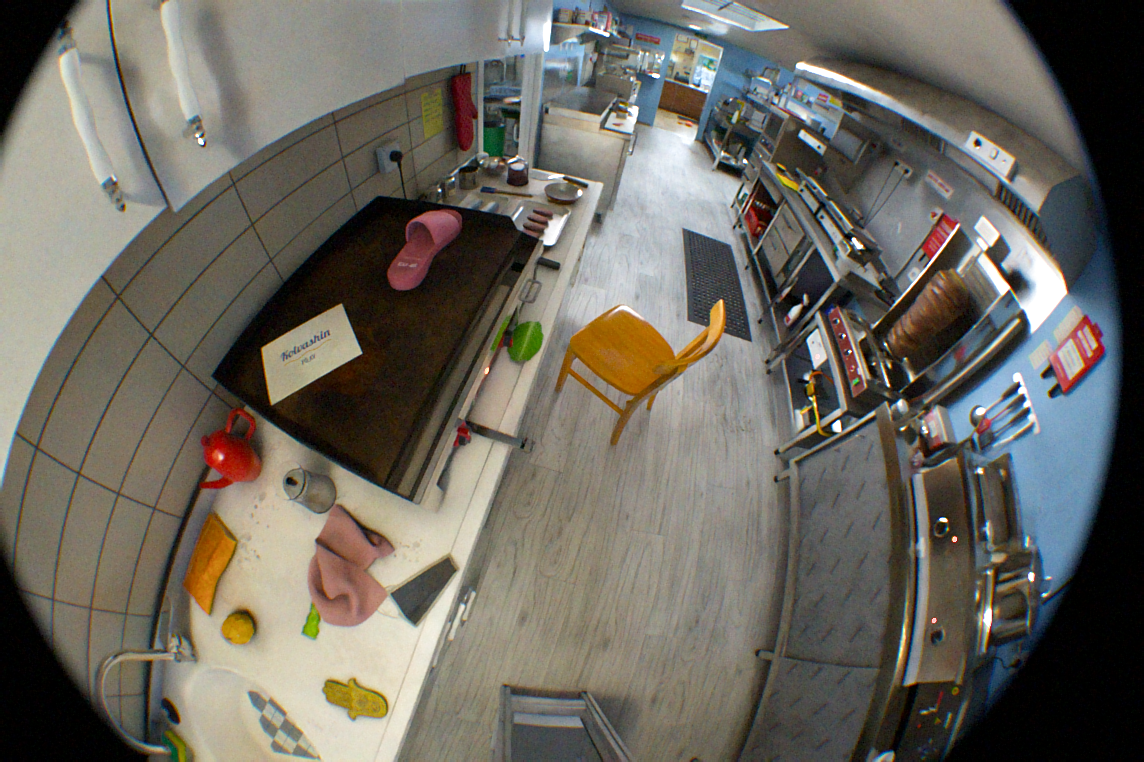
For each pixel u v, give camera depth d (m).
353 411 0.445
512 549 1.219
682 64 6.009
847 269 1.231
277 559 0.400
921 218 0.993
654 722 0.705
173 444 0.340
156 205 0.129
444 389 0.518
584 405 1.671
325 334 0.519
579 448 1.529
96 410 0.165
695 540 1.270
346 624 0.356
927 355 0.876
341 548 0.445
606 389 1.739
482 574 1.139
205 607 0.263
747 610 1.029
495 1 0.471
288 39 0.172
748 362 1.945
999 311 0.388
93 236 0.071
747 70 3.522
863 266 1.305
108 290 0.179
